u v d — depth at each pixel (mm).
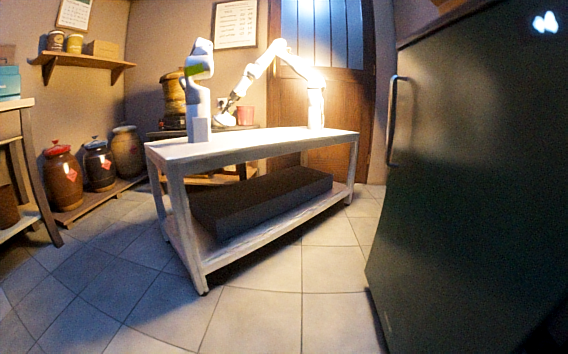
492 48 135
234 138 776
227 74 1555
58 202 826
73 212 908
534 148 100
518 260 109
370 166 1702
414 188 399
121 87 1609
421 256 337
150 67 1562
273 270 774
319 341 459
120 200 1312
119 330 391
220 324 511
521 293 87
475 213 205
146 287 603
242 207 789
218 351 416
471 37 168
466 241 216
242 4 1313
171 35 1448
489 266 156
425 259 320
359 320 518
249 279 720
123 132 1479
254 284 696
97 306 442
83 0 724
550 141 75
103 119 1446
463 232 227
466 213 226
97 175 1181
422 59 324
